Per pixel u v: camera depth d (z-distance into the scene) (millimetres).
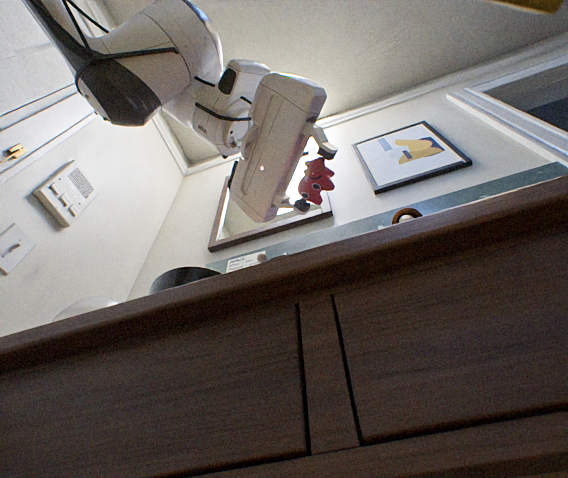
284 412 195
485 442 154
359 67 1696
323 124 1695
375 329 218
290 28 1592
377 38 1624
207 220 1337
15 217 803
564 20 1601
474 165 1032
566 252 215
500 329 190
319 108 415
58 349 300
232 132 468
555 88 1368
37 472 218
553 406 156
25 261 794
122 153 1316
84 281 949
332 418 185
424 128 1298
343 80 1729
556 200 225
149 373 253
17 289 757
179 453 197
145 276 1166
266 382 214
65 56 387
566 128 1899
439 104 1464
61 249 904
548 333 180
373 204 1050
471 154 1084
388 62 1685
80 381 270
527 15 1585
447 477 155
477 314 202
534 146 978
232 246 1131
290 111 411
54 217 912
